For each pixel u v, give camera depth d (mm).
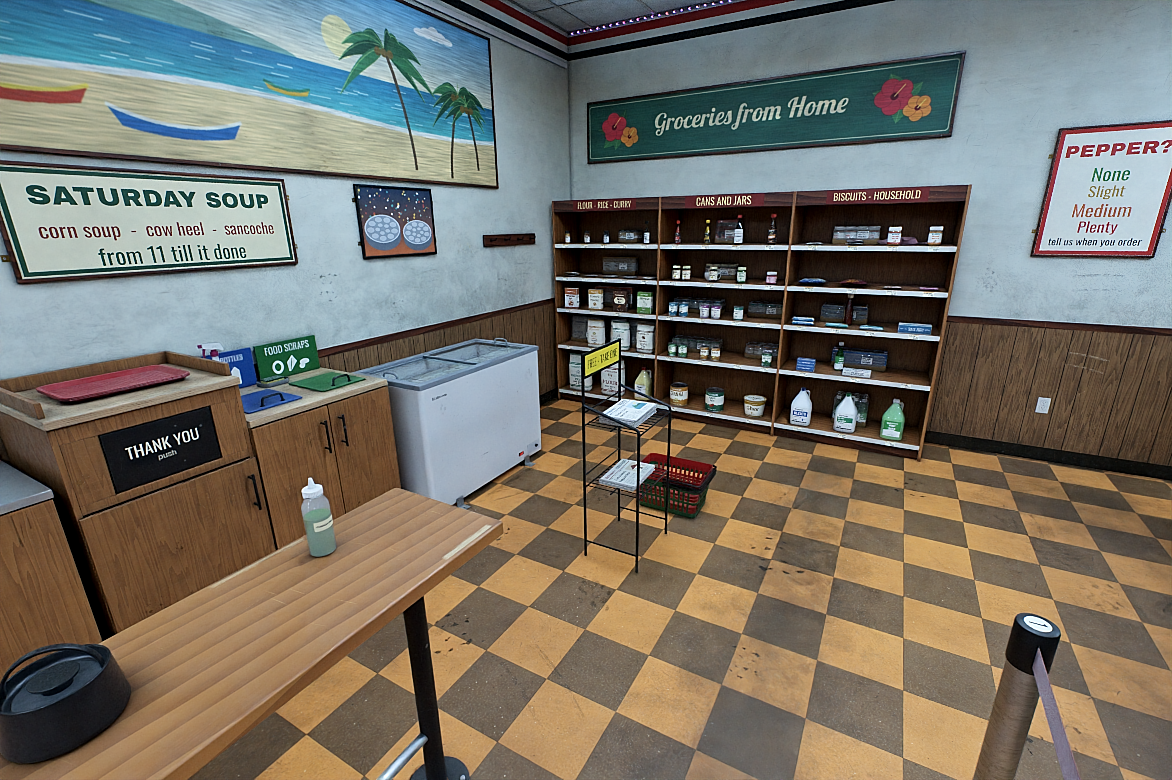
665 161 4697
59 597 1796
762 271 4529
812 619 2384
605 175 5007
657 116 4616
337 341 3223
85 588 2003
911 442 3969
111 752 817
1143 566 2715
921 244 3803
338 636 1043
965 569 2711
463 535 1378
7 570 1676
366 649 2248
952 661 2147
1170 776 1694
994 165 3614
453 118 3766
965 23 3497
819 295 4358
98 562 1876
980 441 4079
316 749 1819
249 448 2298
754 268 4554
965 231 3786
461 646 2257
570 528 3124
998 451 4039
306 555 1303
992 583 2604
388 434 2926
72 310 2160
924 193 3490
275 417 2367
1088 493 3441
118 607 1946
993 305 3819
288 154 2808
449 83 3691
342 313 3227
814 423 4369
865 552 2861
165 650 1014
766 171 4318
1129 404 3597
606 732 1866
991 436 4037
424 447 3069
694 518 3212
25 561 1710
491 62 4035
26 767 796
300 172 2869
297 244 2928
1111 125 3279
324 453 2597
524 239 4651
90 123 2121
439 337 3955
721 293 4751
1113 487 3515
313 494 1255
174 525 2069
